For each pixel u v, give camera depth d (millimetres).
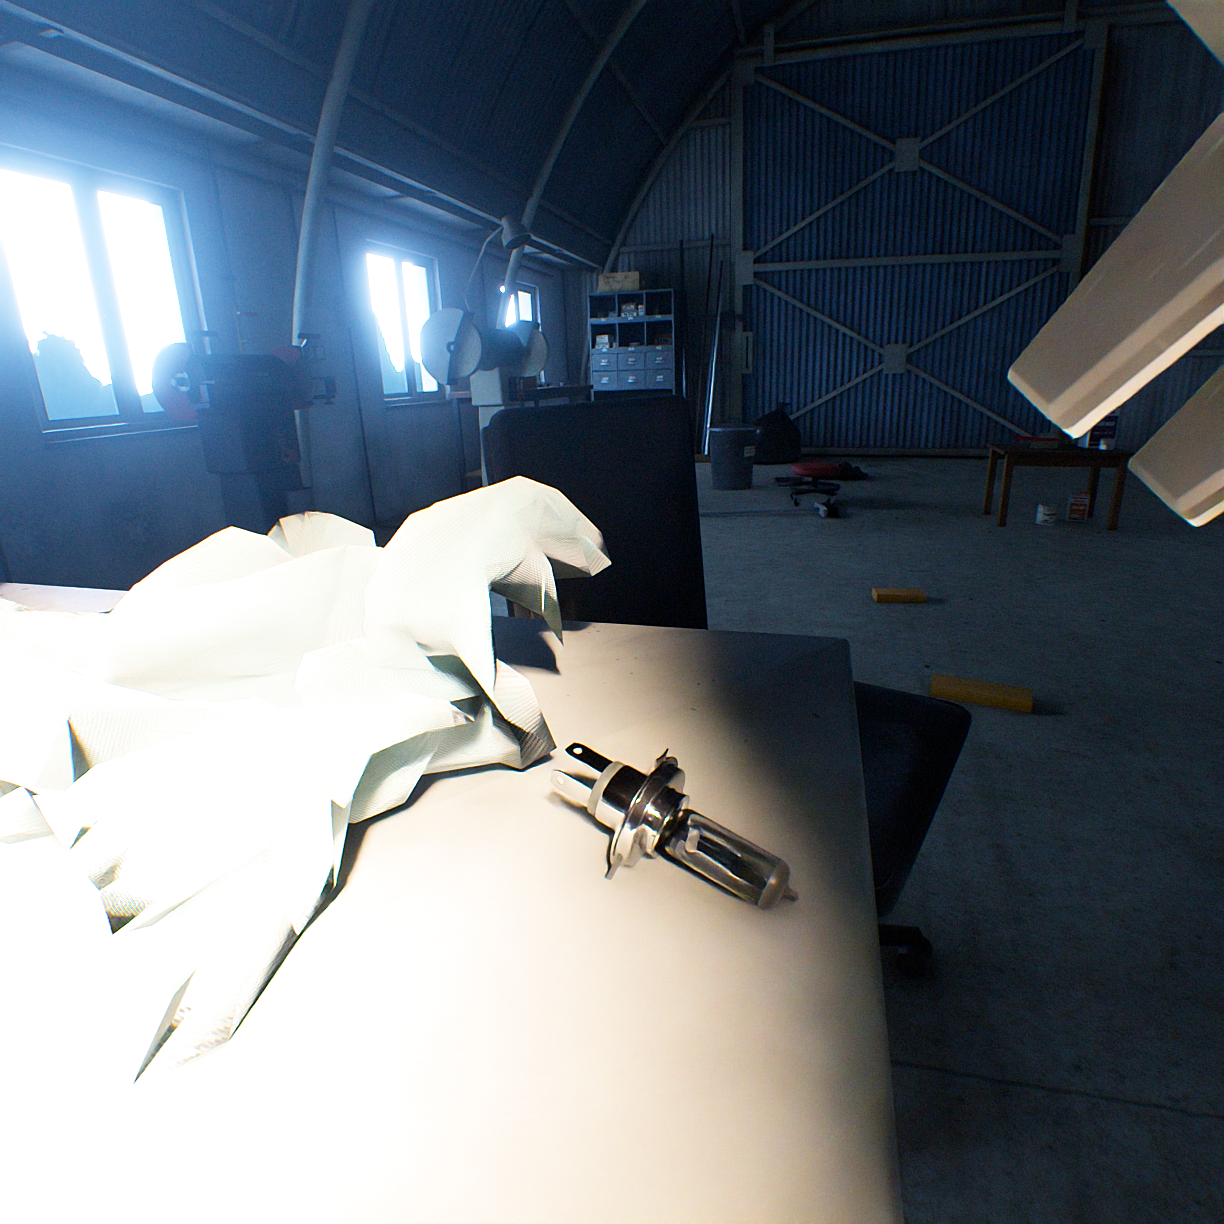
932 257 6518
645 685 379
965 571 3130
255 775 207
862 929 205
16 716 221
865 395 7159
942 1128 813
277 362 2232
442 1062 167
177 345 1898
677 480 1042
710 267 7064
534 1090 160
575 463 842
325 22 2907
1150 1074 856
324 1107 156
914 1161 778
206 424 2115
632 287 7097
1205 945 1050
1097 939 1080
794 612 2680
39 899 224
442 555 287
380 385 4580
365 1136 149
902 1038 937
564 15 4300
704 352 7160
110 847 184
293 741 215
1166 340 105
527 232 3482
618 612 939
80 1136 148
